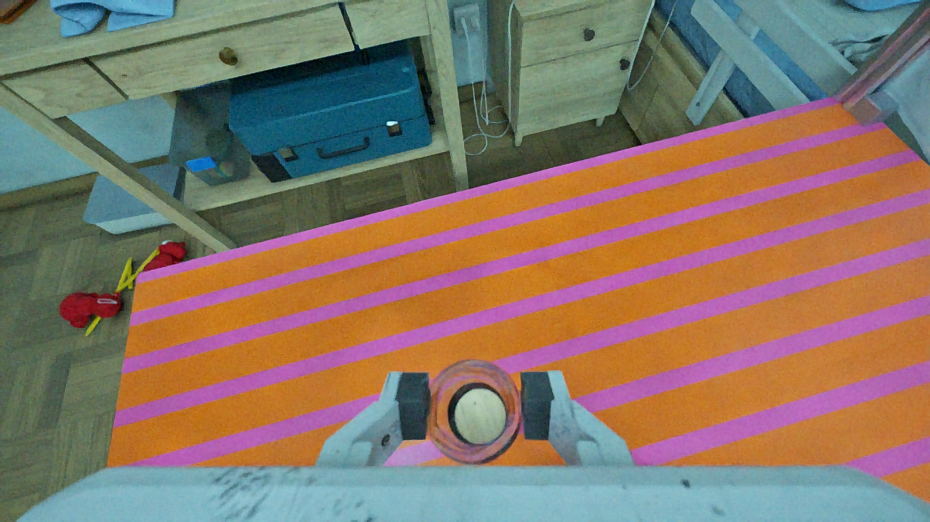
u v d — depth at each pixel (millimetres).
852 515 77
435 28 834
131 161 1509
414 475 87
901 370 351
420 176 1476
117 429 376
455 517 78
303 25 768
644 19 1106
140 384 394
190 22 684
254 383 387
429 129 1201
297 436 361
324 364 390
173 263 1313
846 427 334
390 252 444
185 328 419
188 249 1397
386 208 1419
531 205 460
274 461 353
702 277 405
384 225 462
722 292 396
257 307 424
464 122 1588
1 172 1414
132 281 1349
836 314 378
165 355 407
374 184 1474
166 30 685
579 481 85
